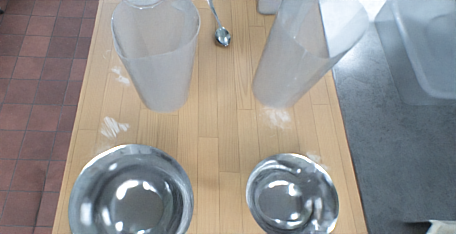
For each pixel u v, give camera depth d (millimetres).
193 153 481
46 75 1565
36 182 1326
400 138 497
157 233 412
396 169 474
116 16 603
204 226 434
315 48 574
